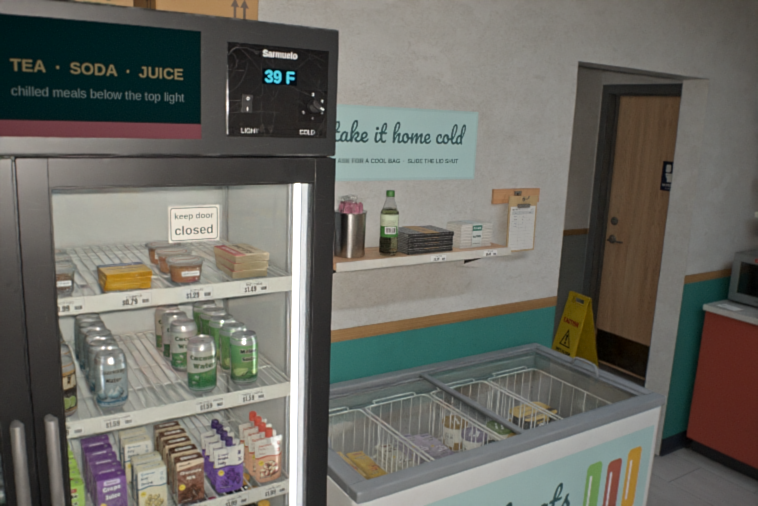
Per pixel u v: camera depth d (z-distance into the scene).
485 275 2.706
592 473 2.189
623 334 4.938
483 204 2.627
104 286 1.319
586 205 4.977
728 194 3.582
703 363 3.605
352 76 2.207
